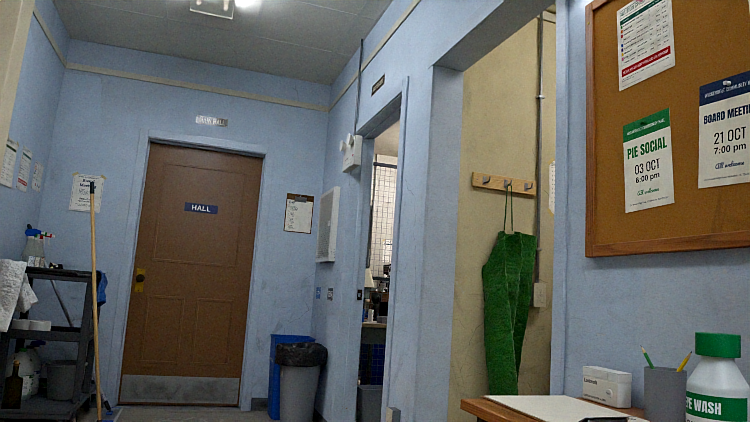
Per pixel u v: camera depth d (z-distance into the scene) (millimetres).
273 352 4000
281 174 4444
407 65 2863
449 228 2414
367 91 3555
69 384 3191
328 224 3916
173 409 3952
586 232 1358
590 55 1417
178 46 4080
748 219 952
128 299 4000
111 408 3737
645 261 1191
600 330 1299
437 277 2365
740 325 956
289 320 4319
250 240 4389
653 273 1165
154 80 4187
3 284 2771
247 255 4366
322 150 4586
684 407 1008
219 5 3239
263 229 4327
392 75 3088
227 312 4260
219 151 4381
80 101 3998
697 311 1047
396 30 3114
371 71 3520
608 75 1353
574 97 1498
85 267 3874
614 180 1294
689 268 1078
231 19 3392
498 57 2744
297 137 4528
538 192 2696
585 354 1338
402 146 2756
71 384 3200
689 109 1104
